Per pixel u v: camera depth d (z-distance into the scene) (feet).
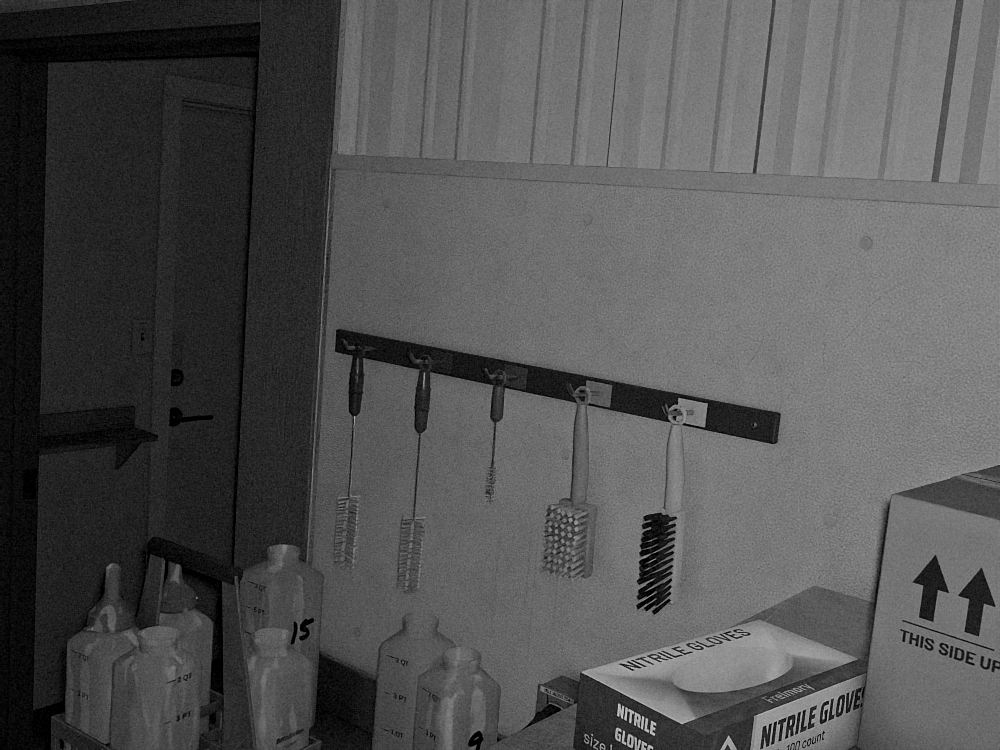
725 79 4.737
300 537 6.532
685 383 4.858
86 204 11.243
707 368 4.785
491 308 5.536
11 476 9.339
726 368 4.727
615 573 5.154
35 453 9.479
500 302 5.497
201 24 6.843
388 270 5.980
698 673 3.029
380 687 5.462
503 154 5.505
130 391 11.971
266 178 6.536
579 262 5.180
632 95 4.995
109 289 11.589
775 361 4.582
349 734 6.199
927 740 2.887
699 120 4.838
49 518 11.467
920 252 4.182
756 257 4.609
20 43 8.345
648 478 5.009
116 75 11.277
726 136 4.754
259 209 6.594
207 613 13.556
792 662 3.085
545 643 5.443
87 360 11.521
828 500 4.471
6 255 9.017
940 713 2.859
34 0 8.186
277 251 6.511
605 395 5.077
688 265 4.814
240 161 12.899
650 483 5.003
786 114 4.542
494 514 5.604
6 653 9.559
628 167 5.044
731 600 4.777
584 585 5.272
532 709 5.521
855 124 4.400
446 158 5.785
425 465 5.890
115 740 4.963
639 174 4.937
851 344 4.373
